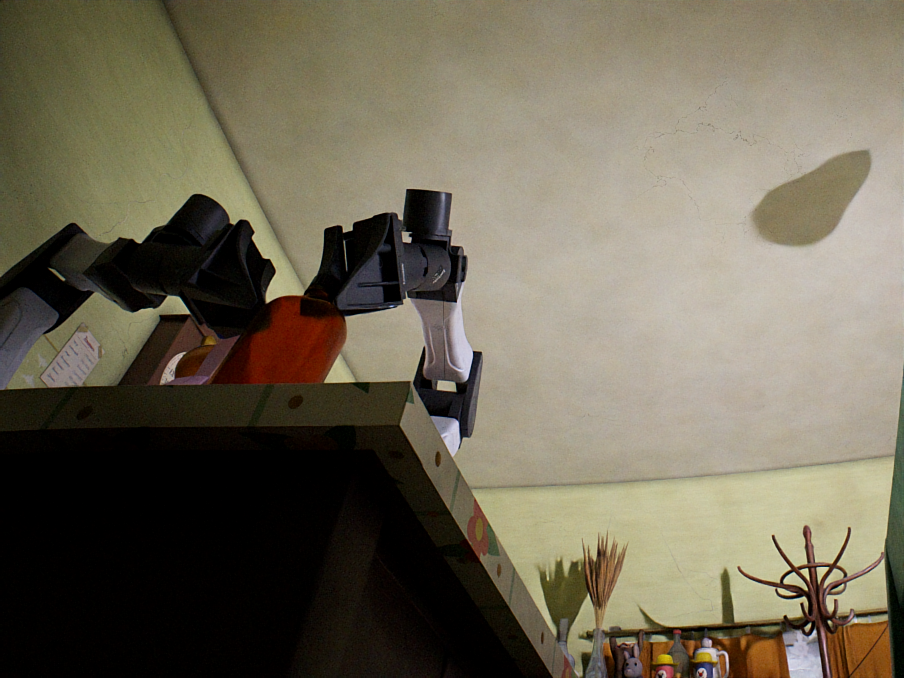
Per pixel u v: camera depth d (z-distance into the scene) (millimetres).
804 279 2899
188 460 414
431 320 976
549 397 3240
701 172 2635
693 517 3389
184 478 424
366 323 3006
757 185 2667
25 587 374
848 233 2788
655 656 2793
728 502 3436
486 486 3613
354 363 3135
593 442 3414
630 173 2633
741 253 2824
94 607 361
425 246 886
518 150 2580
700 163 2616
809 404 3295
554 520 3442
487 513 3500
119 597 365
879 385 3243
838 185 2676
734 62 2428
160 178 2182
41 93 1774
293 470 409
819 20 2361
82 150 1887
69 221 1809
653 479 3580
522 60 2413
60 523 404
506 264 2838
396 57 2401
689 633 2926
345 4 2309
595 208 2707
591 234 2767
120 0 2100
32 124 1734
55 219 1766
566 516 3456
